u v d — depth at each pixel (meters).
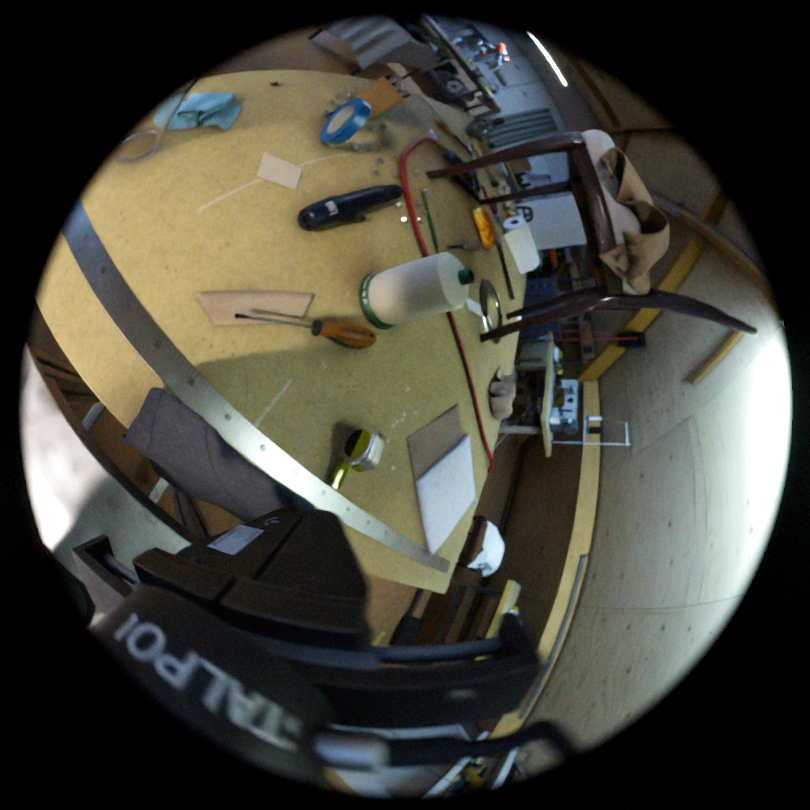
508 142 4.297
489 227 0.738
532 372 5.344
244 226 0.212
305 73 0.188
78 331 0.088
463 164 0.457
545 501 2.904
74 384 0.157
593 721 0.430
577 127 3.001
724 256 0.643
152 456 0.148
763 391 0.413
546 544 2.401
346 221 0.301
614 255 0.372
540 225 2.050
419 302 0.321
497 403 0.746
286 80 0.171
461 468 0.588
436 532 0.508
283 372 0.271
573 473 2.534
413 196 0.463
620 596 1.061
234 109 0.138
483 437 0.708
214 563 0.062
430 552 0.502
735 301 0.623
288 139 0.222
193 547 0.067
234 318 0.220
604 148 0.252
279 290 0.260
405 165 0.439
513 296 0.996
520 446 4.435
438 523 0.513
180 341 0.178
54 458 0.076
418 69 1.483
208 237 0.182
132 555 0.138
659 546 0.968
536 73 2.100
